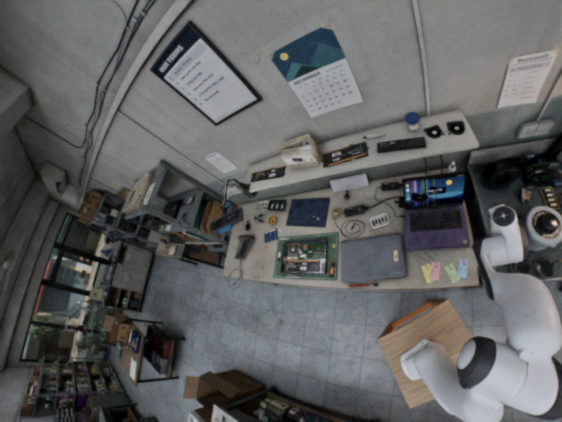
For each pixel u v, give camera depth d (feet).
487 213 2.414
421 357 1.508
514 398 0.506
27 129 3.337
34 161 5.242
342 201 4.295
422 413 2.914
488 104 1.826
